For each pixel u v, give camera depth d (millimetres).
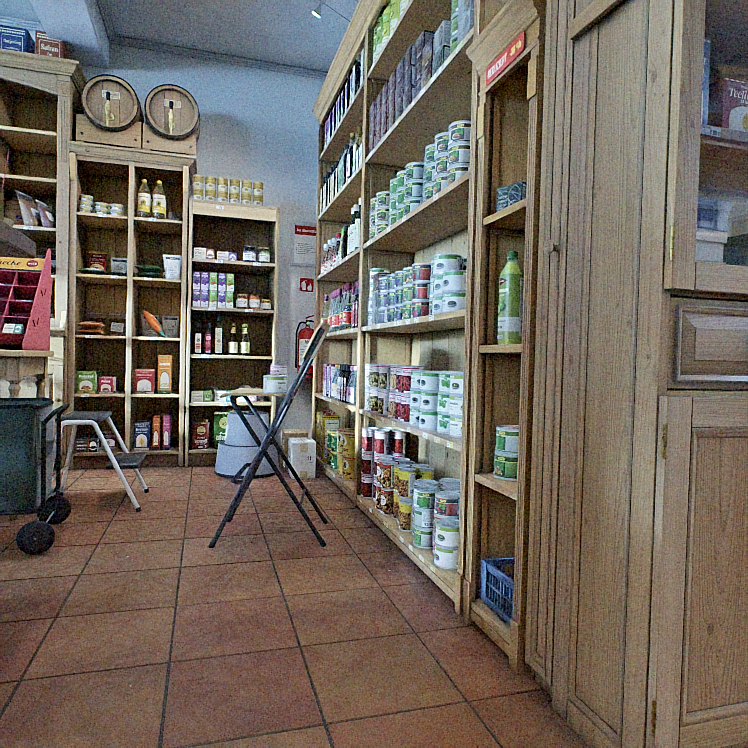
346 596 1851
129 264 3763
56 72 3581
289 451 3736
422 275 2219
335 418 3852
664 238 991
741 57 1285
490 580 1618
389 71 2821
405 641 1566
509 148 1682
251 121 4365
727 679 1044
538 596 1348
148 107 3734
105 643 1513
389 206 2660
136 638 1544
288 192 4462
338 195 3494
